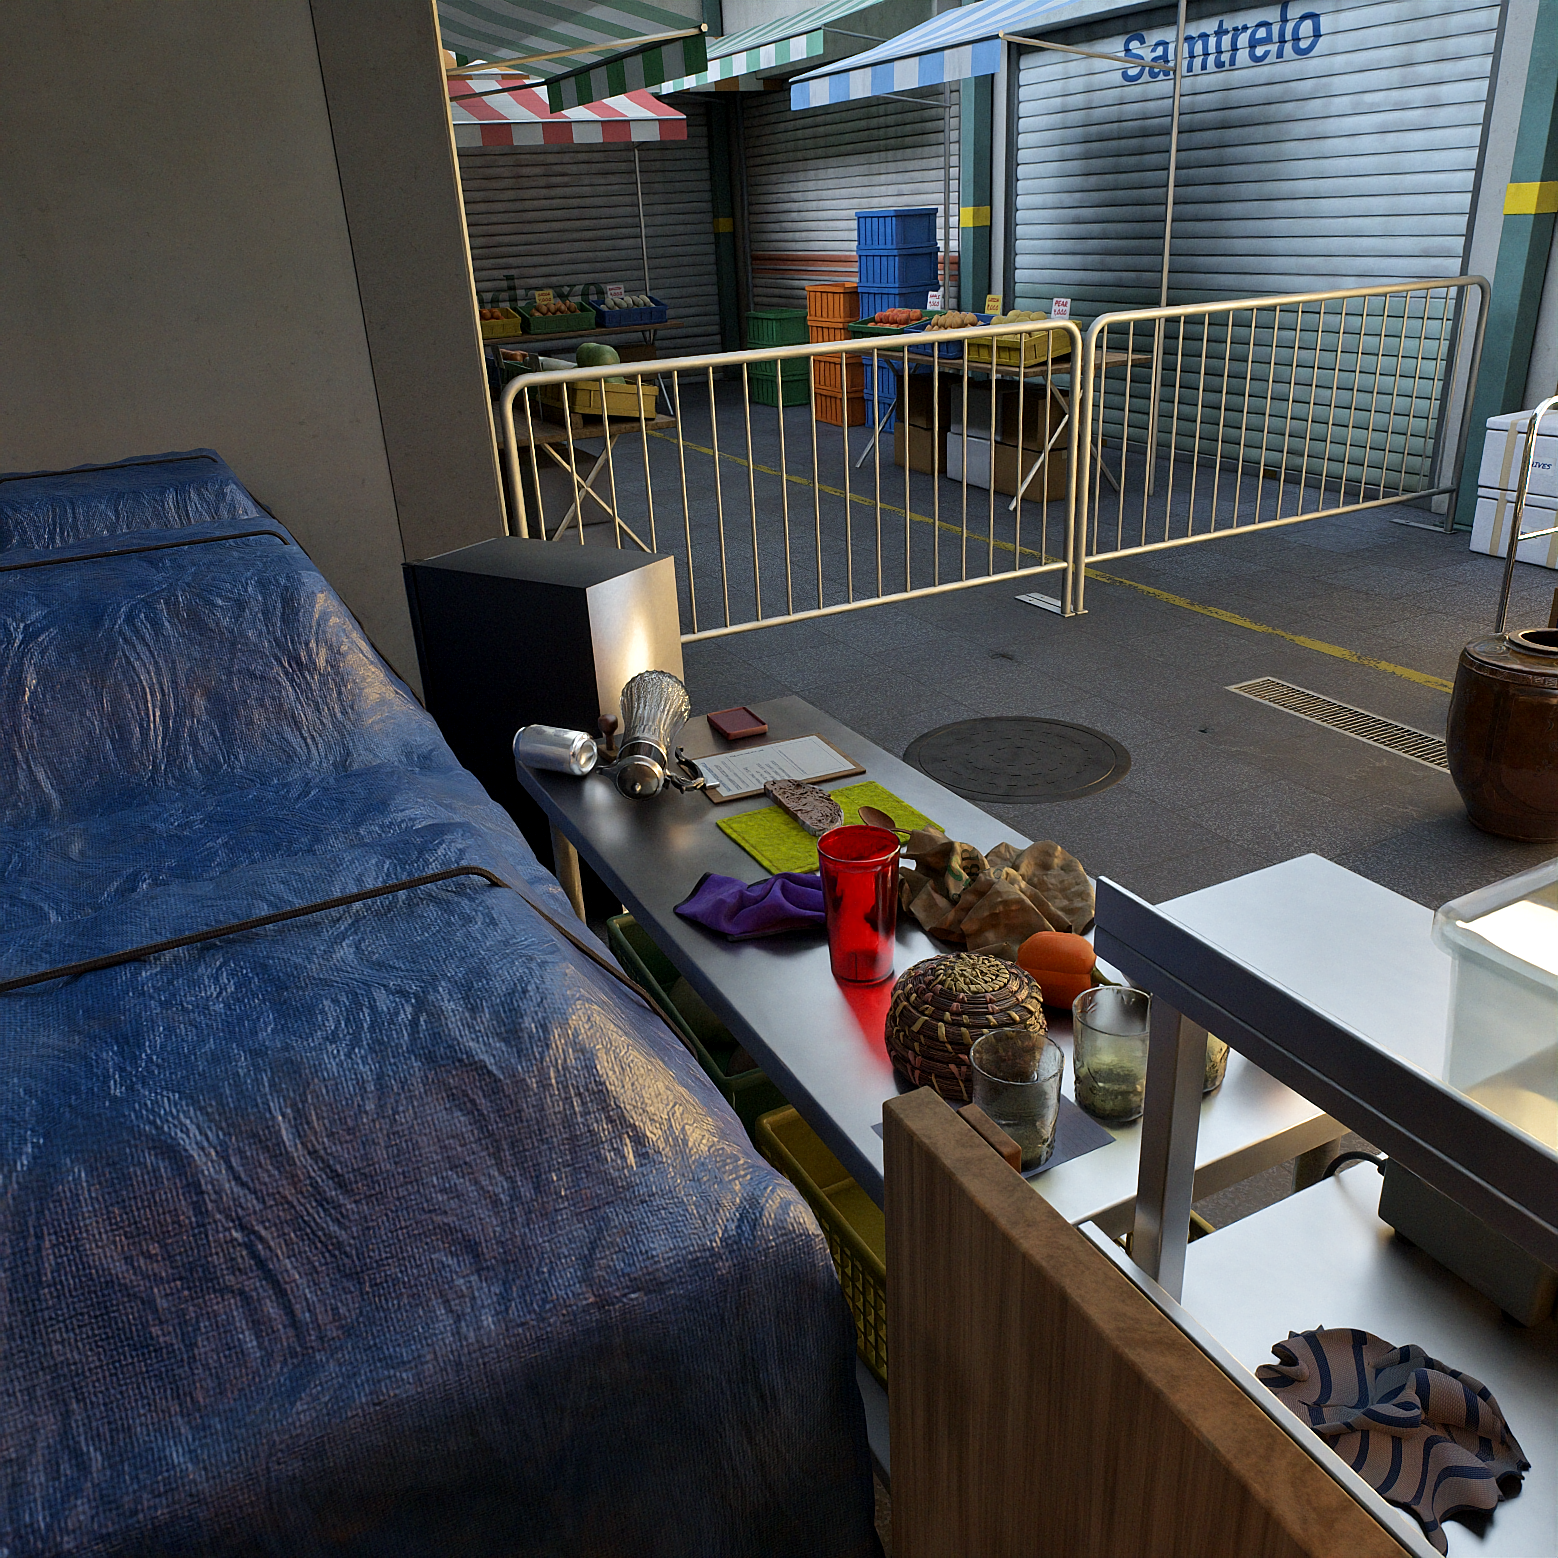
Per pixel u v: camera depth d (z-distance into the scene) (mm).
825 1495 1029
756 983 1413
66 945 1011
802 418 10115
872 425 9453
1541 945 2754
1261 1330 816
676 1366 899
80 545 2030
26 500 2711
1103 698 4222
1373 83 6112
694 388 12182
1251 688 4258
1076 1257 679
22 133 3074
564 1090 905
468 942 983
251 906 1040
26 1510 753
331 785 1551
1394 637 4627
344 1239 845
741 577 5843
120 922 1029
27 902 1294
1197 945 657
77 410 3318
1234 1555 575
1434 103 5873
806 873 1634
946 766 3773
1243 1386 708
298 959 973
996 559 5901
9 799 1645
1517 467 5324
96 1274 793
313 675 1786
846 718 4177
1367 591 5153
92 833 1453
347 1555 834
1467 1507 692
